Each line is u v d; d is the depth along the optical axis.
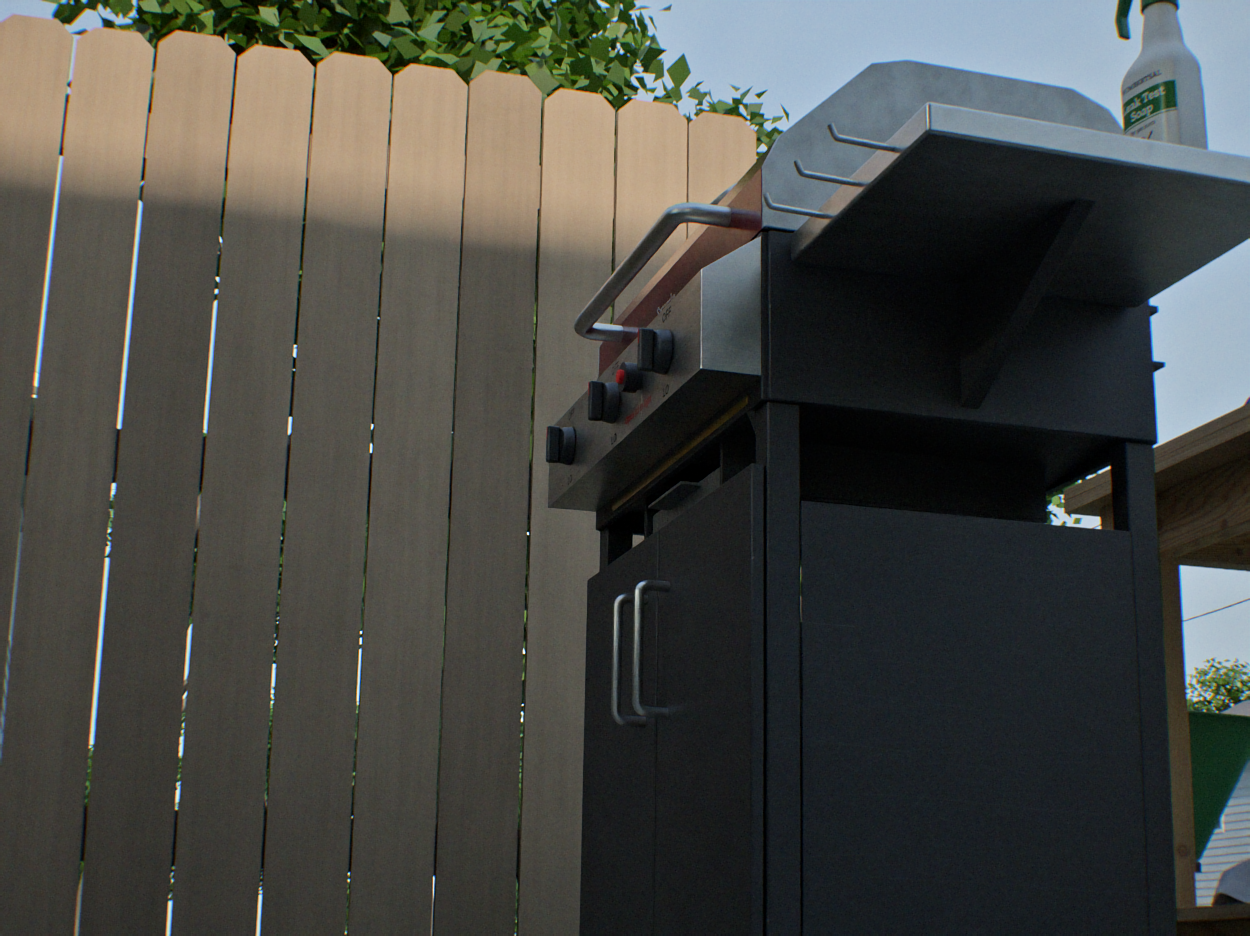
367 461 3.269
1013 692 1.832
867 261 1.859
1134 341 1.970
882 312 1.889
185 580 3.128
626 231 3.523
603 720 2.236
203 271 3.266
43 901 2.947
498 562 3.303
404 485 3.282
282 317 3.289
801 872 1.856
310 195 3.358
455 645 3.244
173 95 3.329
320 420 3.262
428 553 3.265
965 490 2.058
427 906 3.116
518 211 3.479
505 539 3.317
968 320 1.891
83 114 3.282
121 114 3.302
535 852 3.192
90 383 3.171
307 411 3.259
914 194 1.697
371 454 3.302
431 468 3.304
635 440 2.071
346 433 3.270
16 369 3.136
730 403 1.922
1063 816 1.816
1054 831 1.809
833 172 1.911
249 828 3.061
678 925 1.898
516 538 3.324
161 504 3.147
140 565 3.112
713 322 1.838
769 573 1.790
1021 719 1.828
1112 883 1.813
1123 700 1.866
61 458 3.126
